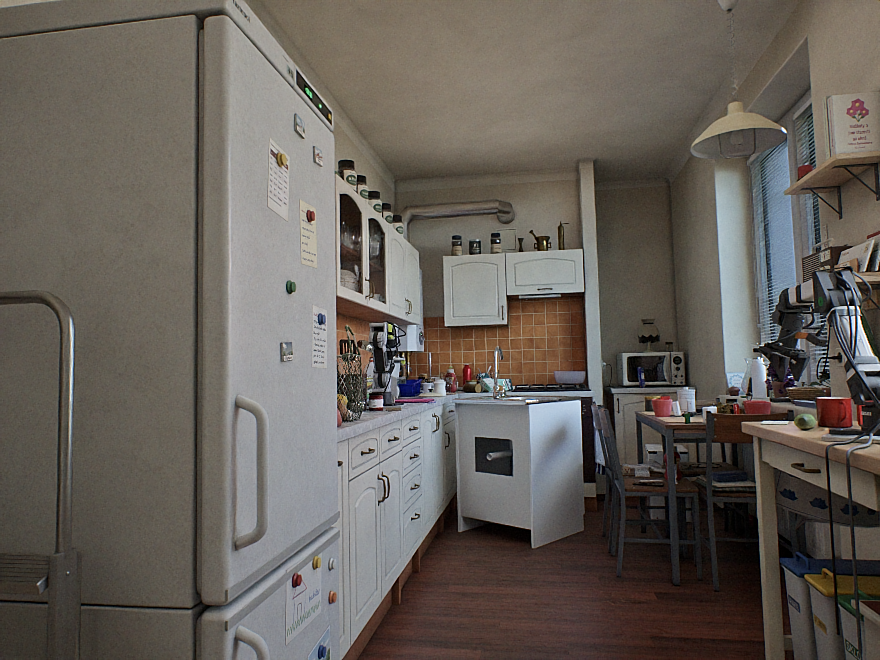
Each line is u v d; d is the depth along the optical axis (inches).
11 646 43.64
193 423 42.68
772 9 116.14
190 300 43.15
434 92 147.84
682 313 206.43
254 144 47.67
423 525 128.87
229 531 42.02
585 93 150.20
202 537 41.94
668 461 117.34
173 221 43.75
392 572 101.79
